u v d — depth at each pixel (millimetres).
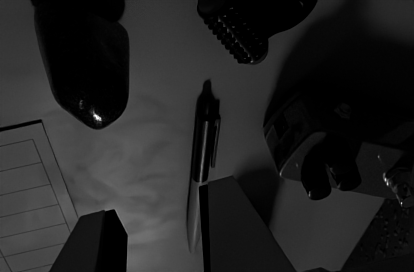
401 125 439
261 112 431
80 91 312
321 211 514
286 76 414
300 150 407
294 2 375
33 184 436
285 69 410
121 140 425
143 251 507
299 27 390
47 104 395
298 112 410
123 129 419
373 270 91
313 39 398
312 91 418
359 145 413
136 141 428
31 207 450
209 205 143
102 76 318
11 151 413
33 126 402
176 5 365
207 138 423
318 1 380
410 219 546
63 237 477
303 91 416
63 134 413
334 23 393
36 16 337
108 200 461
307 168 419
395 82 434
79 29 326
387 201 575
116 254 146
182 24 374
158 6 363
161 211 479
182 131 430
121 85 328
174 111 417
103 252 144
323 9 384
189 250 517
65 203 453
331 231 534
